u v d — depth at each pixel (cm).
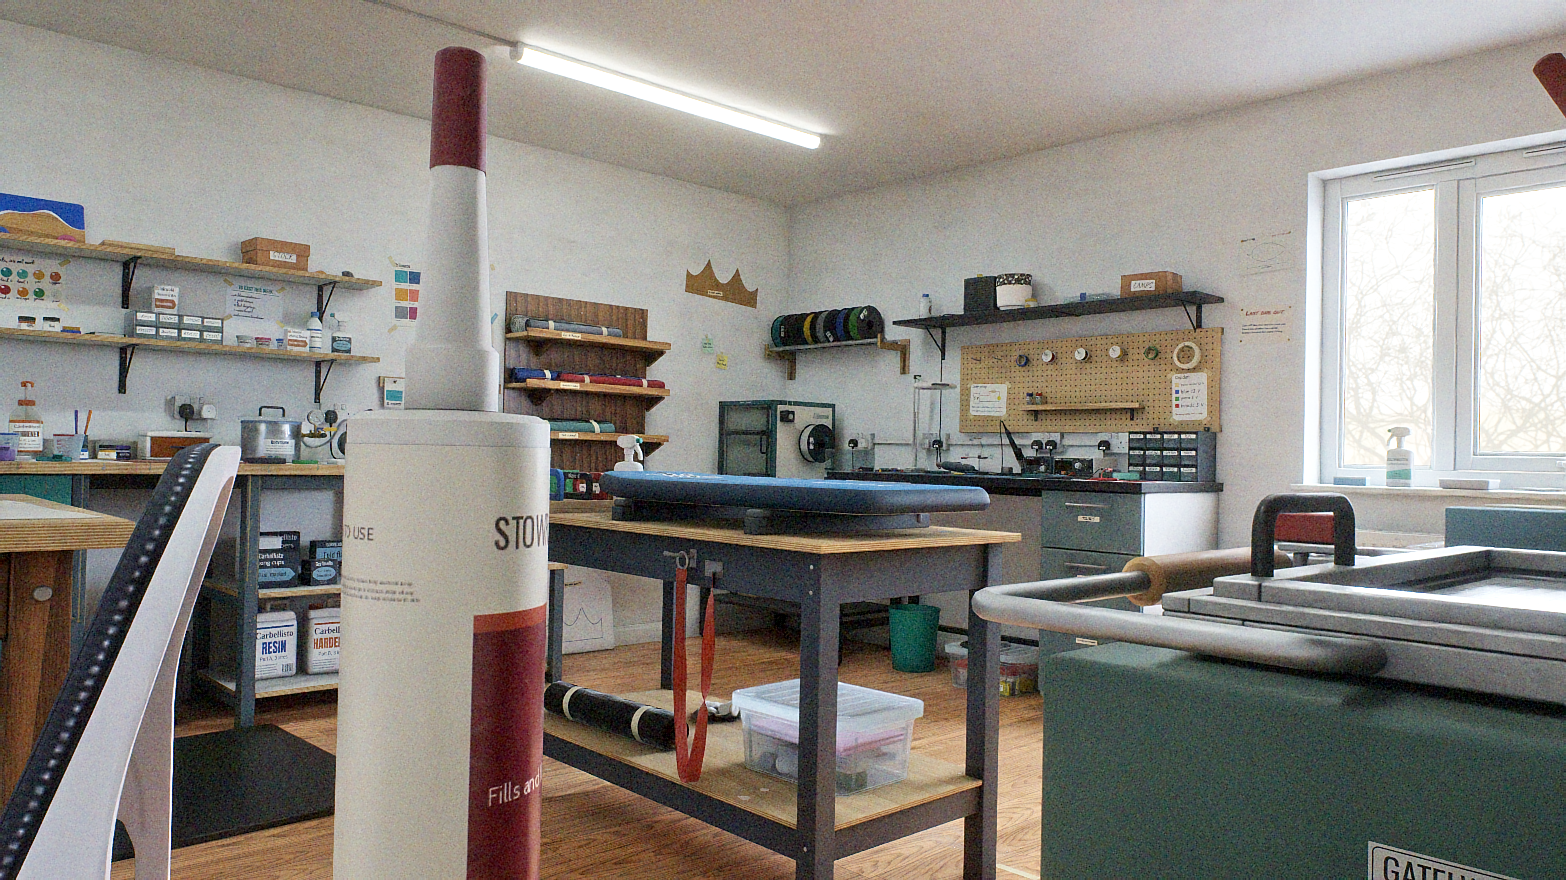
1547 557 62.2
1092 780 42.6
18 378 374.7
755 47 381.3
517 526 26.2
